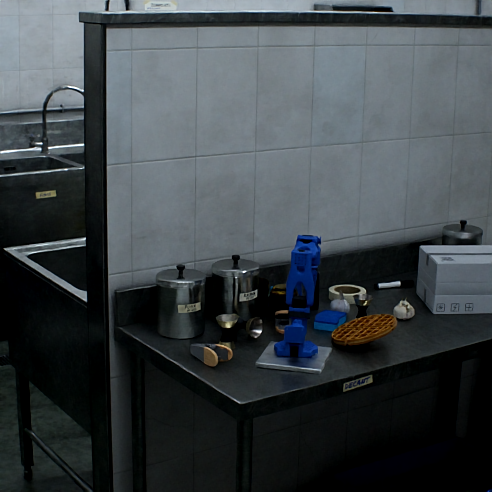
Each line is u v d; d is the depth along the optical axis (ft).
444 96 10.734
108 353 9.095
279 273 9.882
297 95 9.635
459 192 11.191
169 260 9.245
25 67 17.803
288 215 9.900
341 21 9.682
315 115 9.811
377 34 10.021
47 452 11.202
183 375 8.074
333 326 8.965
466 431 12.231
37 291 10.594
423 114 10.617
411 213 10.839
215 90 9.109
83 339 9.725
